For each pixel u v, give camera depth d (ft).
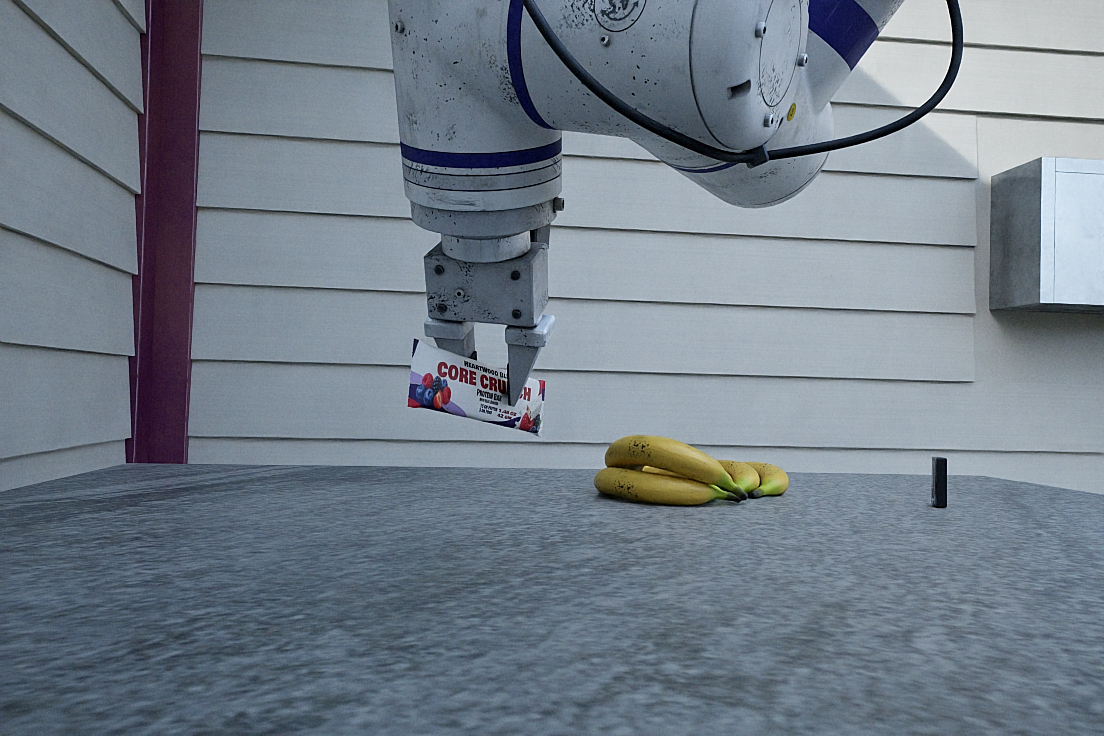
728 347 5.936
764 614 1.485
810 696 1.085
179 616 1.385
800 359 5.999
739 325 5.964
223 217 5.527
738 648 1.280
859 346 6.068
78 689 1.052
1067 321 6.318
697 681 1.128
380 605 1.479
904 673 1.189
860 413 6.056
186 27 5.475
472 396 1.882
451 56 1.504
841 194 6.090
